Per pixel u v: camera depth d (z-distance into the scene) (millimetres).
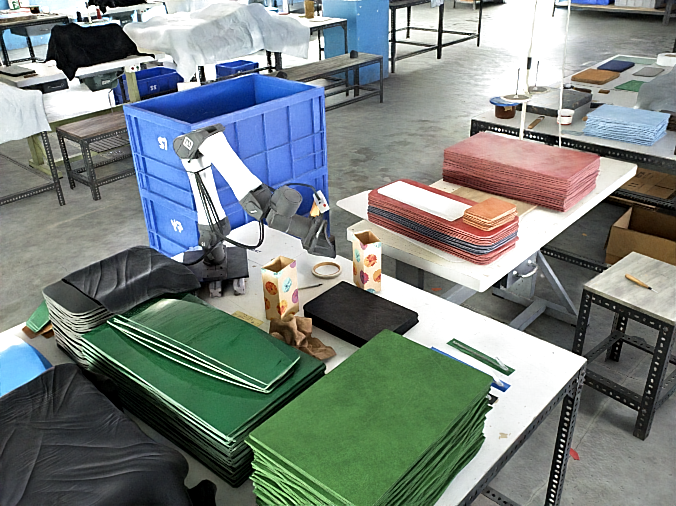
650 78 3815
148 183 2300
